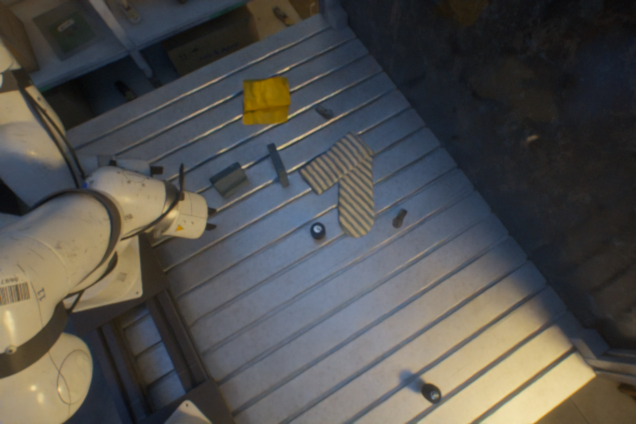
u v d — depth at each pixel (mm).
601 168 497
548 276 732
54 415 295
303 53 914
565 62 464
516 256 759
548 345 706
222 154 840
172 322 676
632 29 381
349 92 879
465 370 691
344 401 674
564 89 485
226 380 694
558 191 589
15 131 456
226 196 783
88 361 331
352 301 741
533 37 486
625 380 622
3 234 299
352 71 898
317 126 850
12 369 271
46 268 298
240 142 838
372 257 757
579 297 679
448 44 642
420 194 800
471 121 697
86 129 844
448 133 789
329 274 746
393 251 761
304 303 728
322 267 750
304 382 683
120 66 1746
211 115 858
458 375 689
